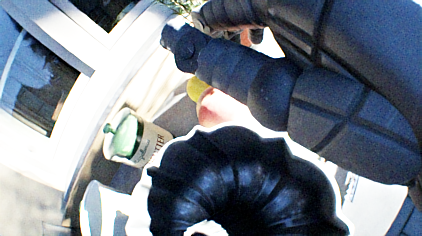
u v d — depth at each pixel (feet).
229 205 0.635
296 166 0.417
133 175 1.205
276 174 0.618
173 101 1.367
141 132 0.814
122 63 1.605
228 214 0.528
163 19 1.683
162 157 0.667
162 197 0.724
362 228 0.315
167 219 0.693
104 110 1.354
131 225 0.556
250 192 0.659
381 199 0.321
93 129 1.335
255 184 0.672
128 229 0.539
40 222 1.038
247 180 0.698
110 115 1.181
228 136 0.590
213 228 0.403
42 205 1.085
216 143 0.633
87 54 1.306
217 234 0.381
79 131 1.513
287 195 0.562
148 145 0.836
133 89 1.235
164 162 0.678
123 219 0.742
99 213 0.934
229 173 0.757
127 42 1.544
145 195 0.662
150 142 0.850
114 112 1.195
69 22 1.032
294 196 0.542
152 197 0.688
